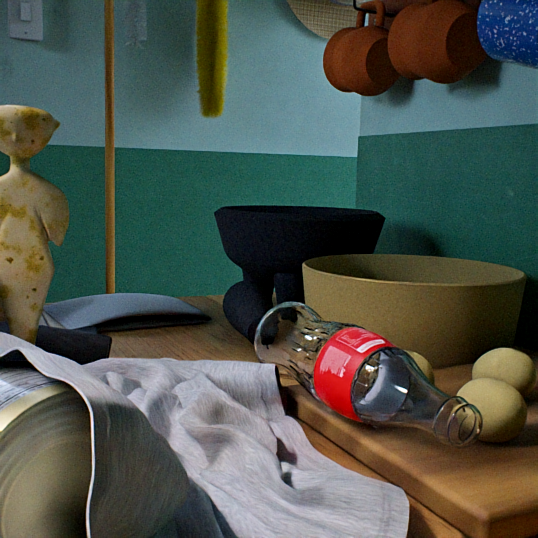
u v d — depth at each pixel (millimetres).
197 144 1921
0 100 1711
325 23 2020
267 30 1959
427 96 837
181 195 1919
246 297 678
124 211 1862
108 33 1662
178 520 296
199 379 430
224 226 778
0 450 230
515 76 704
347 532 308
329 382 400
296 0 1964
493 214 736
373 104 947
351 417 402
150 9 1825
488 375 451
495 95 731
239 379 449
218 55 1824
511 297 579
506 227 719
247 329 638
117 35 1800
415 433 396
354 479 330
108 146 1695
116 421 244
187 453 380
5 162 1731
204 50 1832
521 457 366
